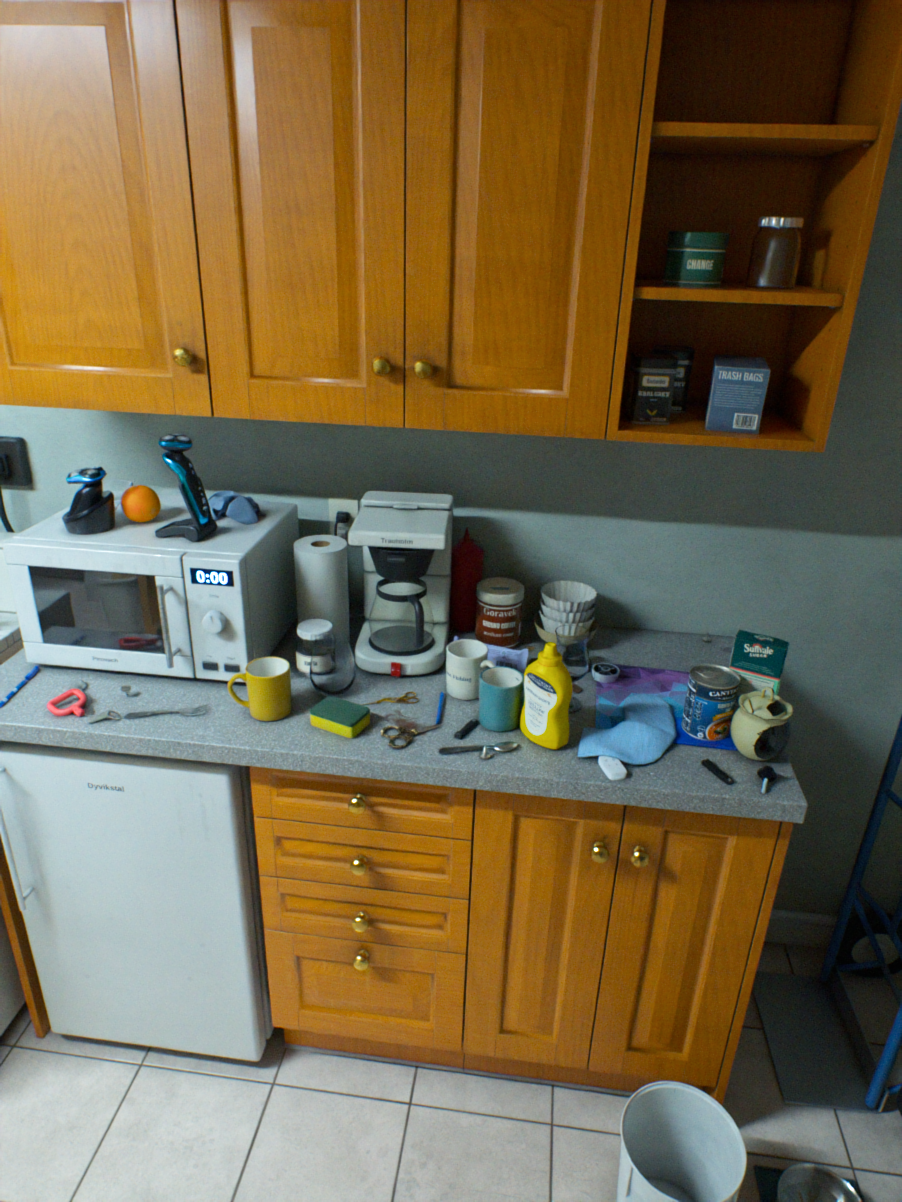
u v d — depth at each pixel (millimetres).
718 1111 1525
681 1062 1665
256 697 1484
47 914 1708
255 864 1676
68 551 1533
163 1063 1856
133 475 1922
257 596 1604
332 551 1674
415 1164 1671
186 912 1653
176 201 1358
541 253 1320
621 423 1476
